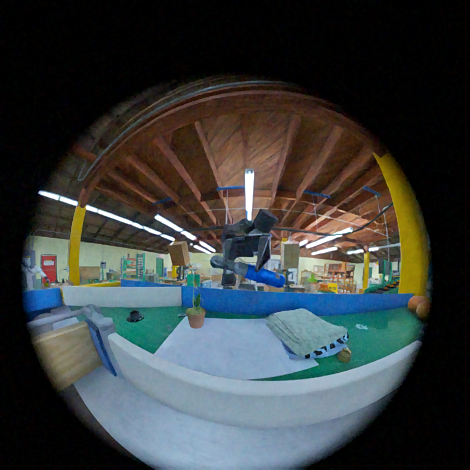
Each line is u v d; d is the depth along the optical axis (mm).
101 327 80
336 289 3053
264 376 135
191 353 187
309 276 6606
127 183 1301
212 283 8768
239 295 414
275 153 1064
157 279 4386
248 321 350
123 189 1569
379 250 3060
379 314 242
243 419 56
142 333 222
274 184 1687
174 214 3089
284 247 1666
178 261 2131
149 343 192
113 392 66
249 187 1475
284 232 3573
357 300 313
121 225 3337
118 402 57
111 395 61
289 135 634
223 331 284
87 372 62
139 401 71
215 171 1484
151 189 1868
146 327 253
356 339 164
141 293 377
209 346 216
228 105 338
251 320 358
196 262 13804
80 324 77
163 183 1686
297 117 363
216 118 588
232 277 612
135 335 206
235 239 332
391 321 162
